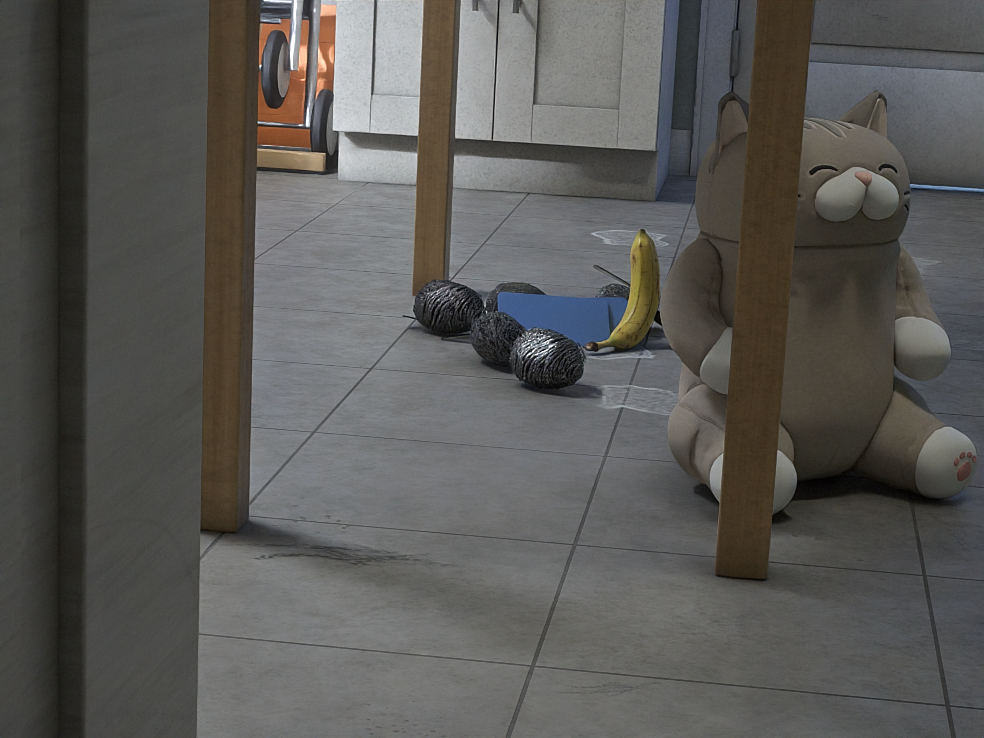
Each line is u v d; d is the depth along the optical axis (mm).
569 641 1645
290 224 3494
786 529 1960
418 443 2193
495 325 2523
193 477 708
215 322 1829
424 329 2741
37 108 567
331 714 1481
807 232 1988
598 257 3326
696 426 2016
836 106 4255
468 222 3600
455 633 1650
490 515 1959
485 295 2982
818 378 2020
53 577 609
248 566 1784
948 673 1616
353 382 2440
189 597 715
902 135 4249
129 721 663
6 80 532
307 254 3231
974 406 2469
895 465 2067
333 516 1933
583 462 2152
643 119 3841
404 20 3870
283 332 2684
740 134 2026
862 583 1817
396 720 1476
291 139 4320
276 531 1881
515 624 1677
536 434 2251
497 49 3851
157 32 633
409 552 1841
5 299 544
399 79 3895
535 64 3854
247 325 1848
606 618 1700
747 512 1799
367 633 1641
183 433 693
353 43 3885
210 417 1848
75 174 586
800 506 2035
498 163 3965
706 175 2038
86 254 591
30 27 558
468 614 1694
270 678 1541
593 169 3943
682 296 2015
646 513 1988
